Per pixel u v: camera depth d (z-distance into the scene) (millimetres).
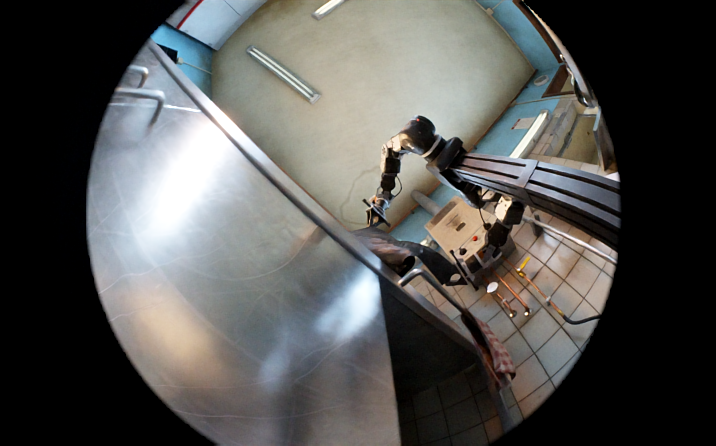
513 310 607
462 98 1869
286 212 276
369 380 140
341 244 346
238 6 1171
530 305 549
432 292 1149
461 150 567
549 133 958
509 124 1602
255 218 208
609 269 239
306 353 126
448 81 1815
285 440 53
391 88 1884
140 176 97
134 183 88
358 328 197
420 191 2230
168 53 874
